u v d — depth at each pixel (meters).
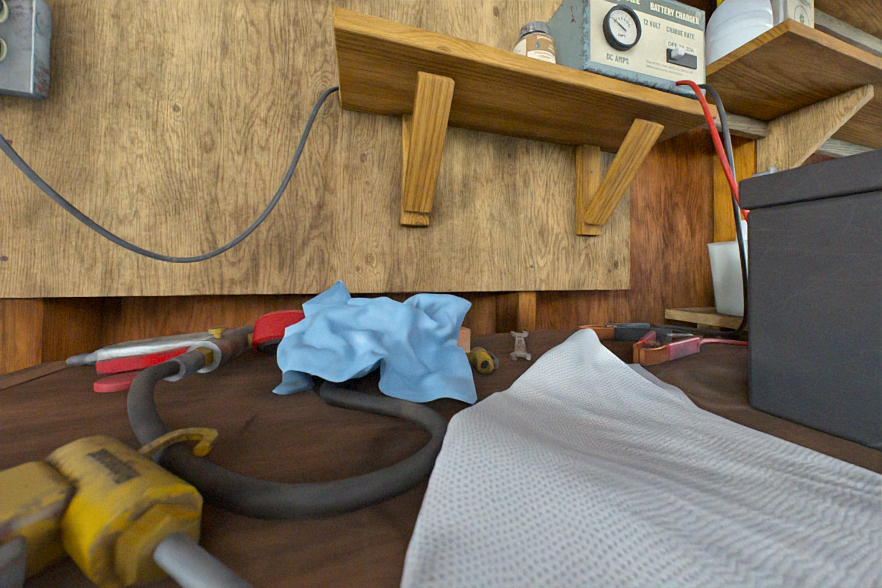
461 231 0.481
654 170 0.749
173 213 0.366
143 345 0.275
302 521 0.113
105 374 0.244
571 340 0.262
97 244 0.344
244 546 0.103
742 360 0.329
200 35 0.378
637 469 0.129
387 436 0.172
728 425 0.182
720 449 0.157
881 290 0.160
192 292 0.371
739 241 0.395
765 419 0.196
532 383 0.224
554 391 0.221
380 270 0.441
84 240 0.341
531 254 0.520
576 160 0.549
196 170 0.374
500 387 0.246
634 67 0.400
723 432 0.172
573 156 0.551
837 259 0.175
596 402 0.209
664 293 0.753
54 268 0.333
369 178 0.438
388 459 0.151
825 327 0.178
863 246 0.166
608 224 0.574
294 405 0.211
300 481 0.135
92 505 0.092
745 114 0.689
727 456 0.151
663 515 0.101
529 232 0.520
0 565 0.077
